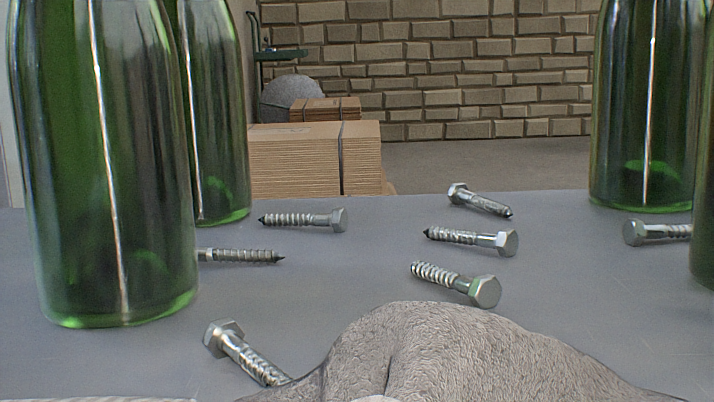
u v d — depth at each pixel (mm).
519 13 5514
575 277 425
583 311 375
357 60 5630
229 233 548
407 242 507
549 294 400
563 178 4235
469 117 5718
